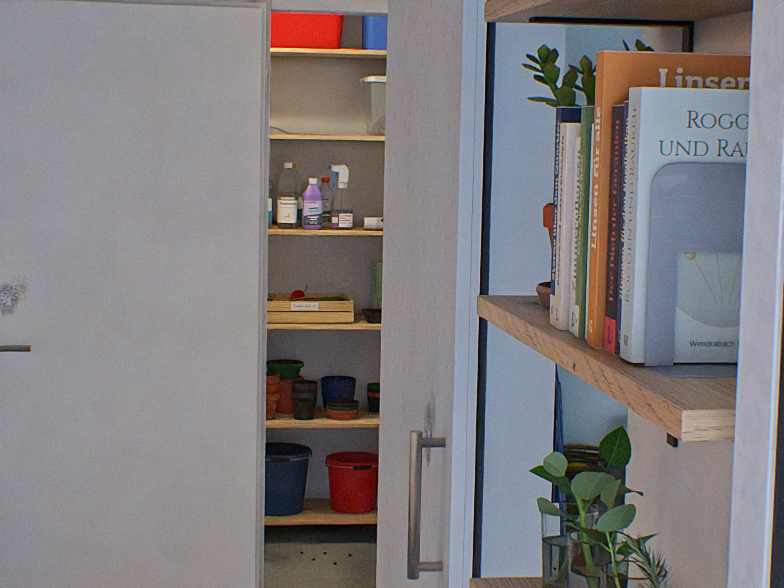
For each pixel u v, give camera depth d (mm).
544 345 1462
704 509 1627
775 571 950
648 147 1243
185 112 4705
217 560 4873
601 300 1356
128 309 4719
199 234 4754
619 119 1313
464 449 2722
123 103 4653
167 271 4739
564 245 1470
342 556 6393
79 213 4651
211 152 4738
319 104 6778
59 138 4613
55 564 4739
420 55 3083
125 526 4784
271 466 6570
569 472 3342
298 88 6759
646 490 1823
